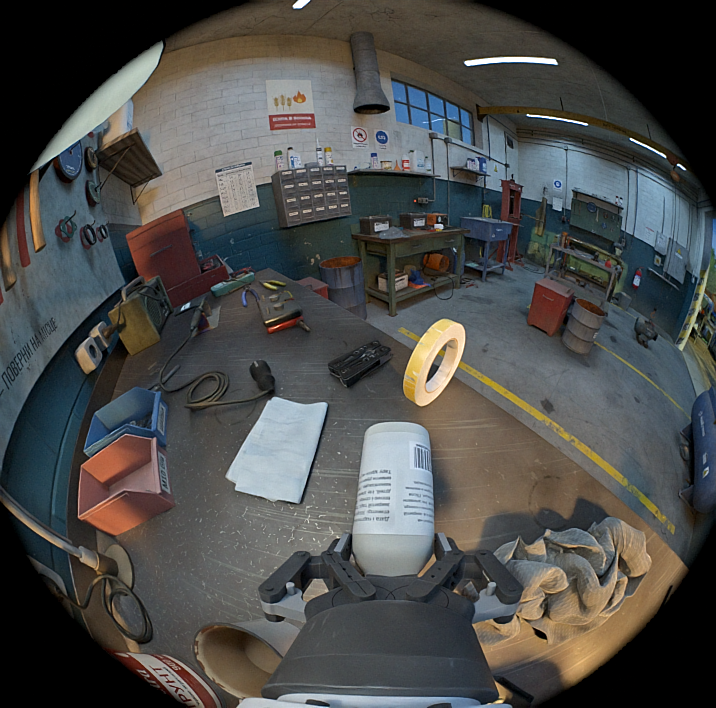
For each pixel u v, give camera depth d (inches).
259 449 10.84
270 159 51.62
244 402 14.17
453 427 11.56
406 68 42.10
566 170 88.16
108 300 19.44
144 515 7.15
